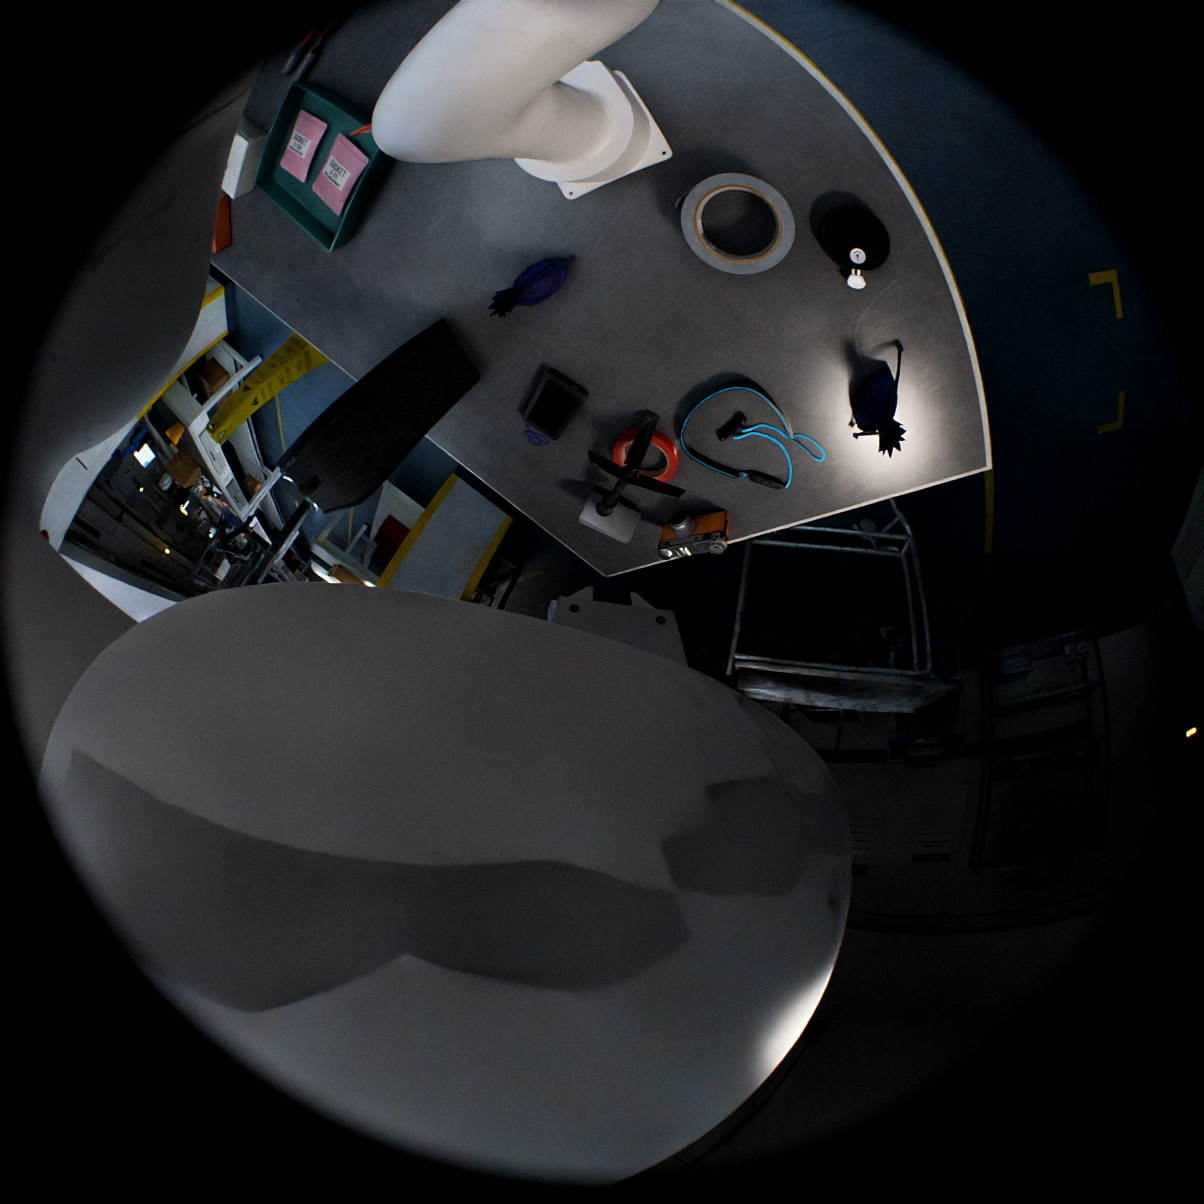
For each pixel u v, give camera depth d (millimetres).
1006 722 1446
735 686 3369
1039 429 624
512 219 282
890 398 296
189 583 5064
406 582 1735
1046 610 1200
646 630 204
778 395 400
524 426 588
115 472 1355
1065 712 987
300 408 2004
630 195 239
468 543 2032
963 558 1329
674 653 188
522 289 308
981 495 1017
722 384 413
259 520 6087
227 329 1176
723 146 164
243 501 2493
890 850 1640
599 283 344
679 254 289
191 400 1107
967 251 378
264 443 2684
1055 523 819
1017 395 612
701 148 172
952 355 239
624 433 533
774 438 457
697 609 2731
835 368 336
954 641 1610
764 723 57
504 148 104
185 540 4386
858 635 2299
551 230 292
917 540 1402
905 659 2003
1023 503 893
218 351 1273
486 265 343
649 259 303
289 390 1837
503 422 592
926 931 899
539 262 316
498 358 476
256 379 1020
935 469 370
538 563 2914
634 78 107
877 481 438
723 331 355
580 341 423
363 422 336
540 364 471
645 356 418
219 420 895
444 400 440
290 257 302
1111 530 535
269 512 4272
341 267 340
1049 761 937
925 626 918
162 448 2123
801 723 2988
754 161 169
